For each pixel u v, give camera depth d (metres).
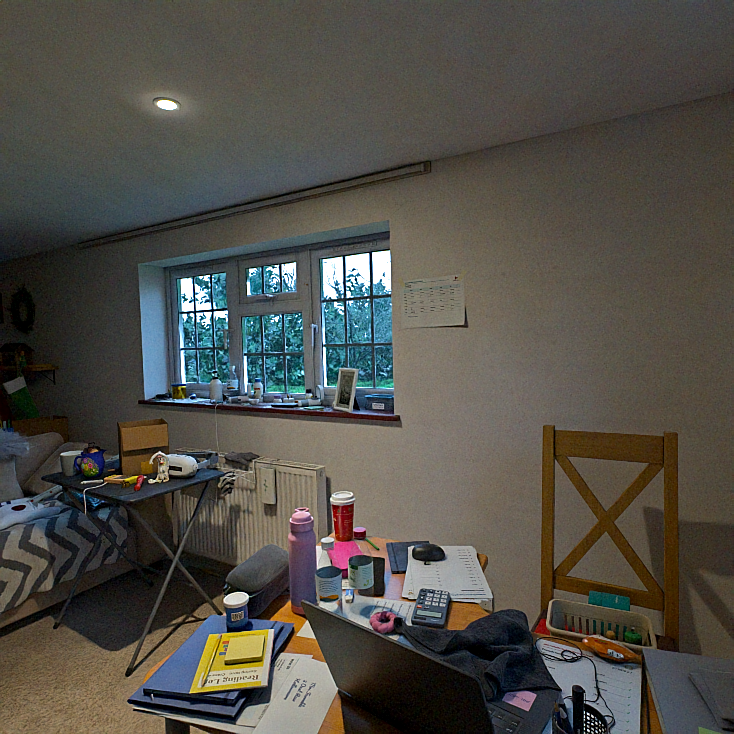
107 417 3.388
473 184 1.966
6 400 4.144
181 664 1.033
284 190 2.388
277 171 2.123
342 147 1.882
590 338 1.775
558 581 1.592
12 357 3.866
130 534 2.800
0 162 1.935
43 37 1.171
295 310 2.723
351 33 1.189
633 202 1.681
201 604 2.537
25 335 3.916
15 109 1.515
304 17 1.126
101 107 1.518
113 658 2.115
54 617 2.453
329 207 2.332
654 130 1.638
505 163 1.896
